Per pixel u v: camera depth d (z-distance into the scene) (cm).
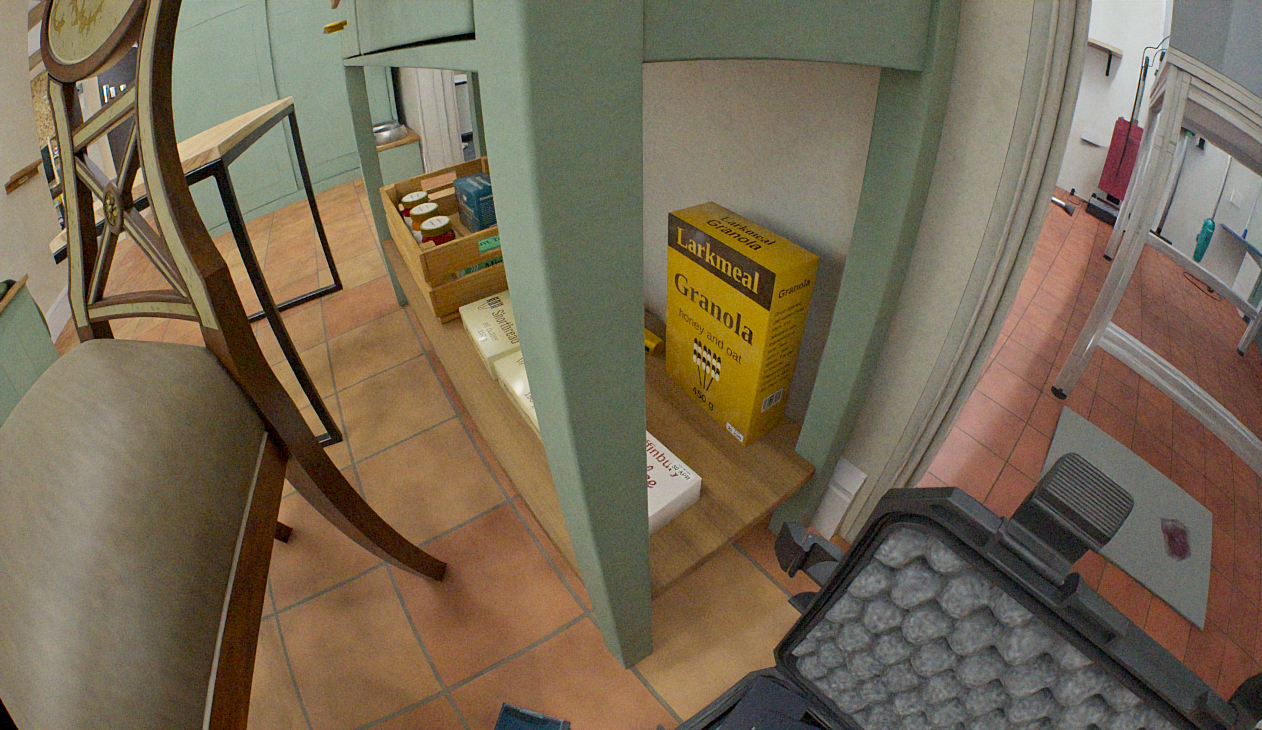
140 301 24.3
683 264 54.3
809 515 63.1
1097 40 163.3
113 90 153.4
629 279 19.3
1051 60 24.0
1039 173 30.6
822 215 49.6
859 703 32.7
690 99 57.8
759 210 56.6
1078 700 13.8
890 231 36.1
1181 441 72.5
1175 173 159.8
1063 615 14.7
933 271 41.3
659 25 14.9
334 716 38.3
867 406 54.3
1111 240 151.6
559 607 57.6
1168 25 86.9
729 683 49.4
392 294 118.6
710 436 58.7
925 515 21.0
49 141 187.8
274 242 151.5
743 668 51.0
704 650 53.3
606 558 30.3
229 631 16.3
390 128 187.3
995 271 35.9
